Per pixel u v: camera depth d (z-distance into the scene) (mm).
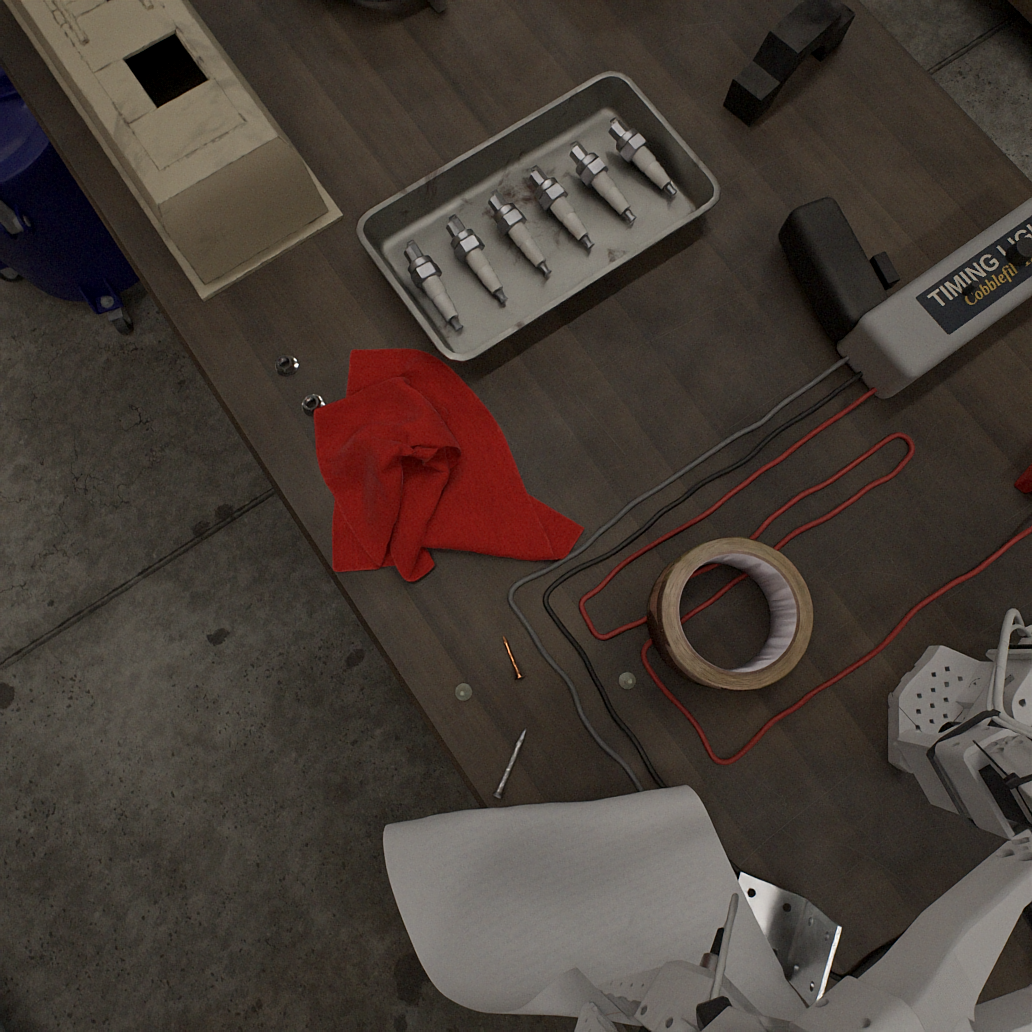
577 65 615
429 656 514
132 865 1226
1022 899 263
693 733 504
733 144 599
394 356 559
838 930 429
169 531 1343
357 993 1187
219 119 492
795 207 587
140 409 1391
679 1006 295
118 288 1367
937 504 537
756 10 626
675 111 606
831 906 481
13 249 1198
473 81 611
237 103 497
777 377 557
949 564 528
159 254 578
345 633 1306
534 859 467
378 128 602
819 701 508
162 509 1352
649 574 526
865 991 243
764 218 585
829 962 426
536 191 567
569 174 592
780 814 493
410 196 559
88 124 597
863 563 528
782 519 535
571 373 558
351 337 563
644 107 575
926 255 579
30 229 1119
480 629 518
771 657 474
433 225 582
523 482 540
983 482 541
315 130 601
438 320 565
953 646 516
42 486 1360
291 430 548
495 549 519
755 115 591
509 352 561
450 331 563
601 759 500
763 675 459
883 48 619
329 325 565
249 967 1194
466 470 528
